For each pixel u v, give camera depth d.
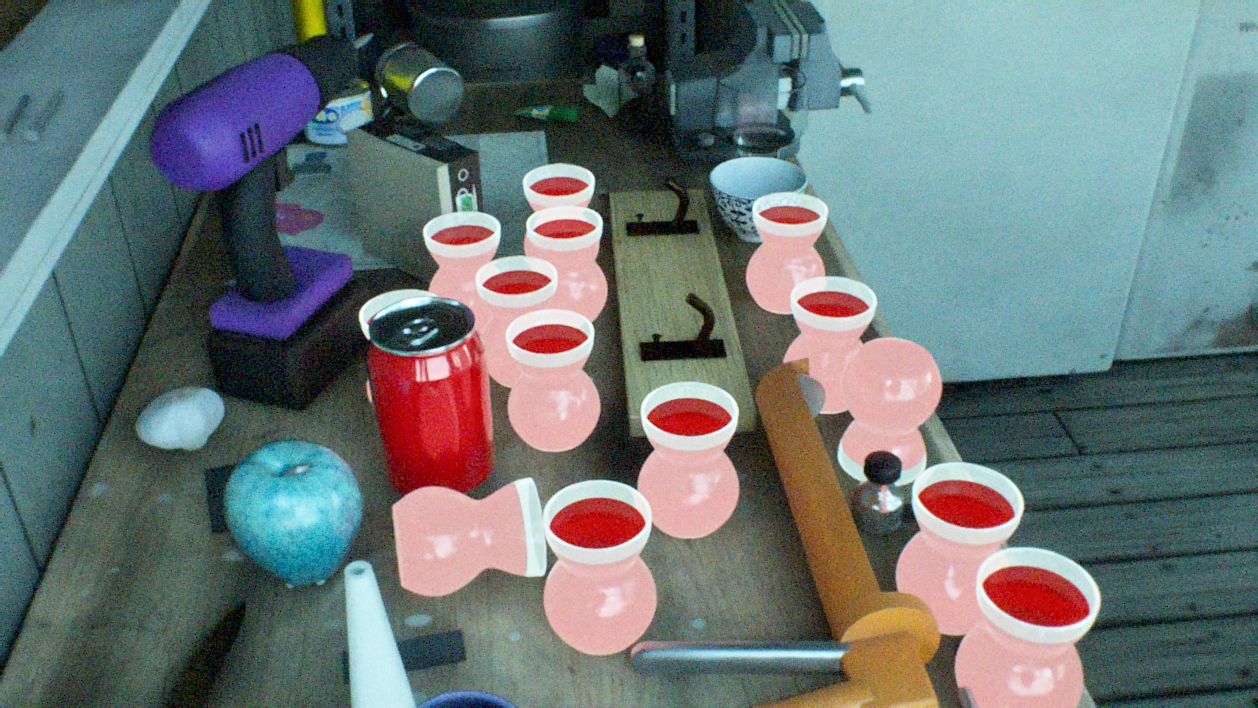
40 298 0.791
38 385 0.778
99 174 0.560
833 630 0.660
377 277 1.057
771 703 0.622
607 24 2.526
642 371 0.896
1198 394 2.410
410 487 0.787
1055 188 2.038
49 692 0.673
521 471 0.830
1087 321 2.195
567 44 2.220
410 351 0.733
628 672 0.679
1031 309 2.167
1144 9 1.882
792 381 0.817
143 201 1.024
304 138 1.313
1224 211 2.281
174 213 1.114
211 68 1.292
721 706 0.658
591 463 0.836
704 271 1.020
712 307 0.971
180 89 1.168
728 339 0.931
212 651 0.686
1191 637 1.872
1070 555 2.029
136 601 0.731
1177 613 1.915
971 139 1.972
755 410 0.854
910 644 0.640
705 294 0.988
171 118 0.756
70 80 0.657
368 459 0.843
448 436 0.765
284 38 1.732
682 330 0.943
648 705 0.659
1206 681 1.799
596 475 0.825
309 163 1.240
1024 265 2.115
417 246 1.028
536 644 0.697
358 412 0.890
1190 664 1.827
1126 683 1.798
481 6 2.122
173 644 0.701
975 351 2.205
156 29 0.727
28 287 0.471
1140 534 2.070
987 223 2.061
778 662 0.651
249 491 0.689
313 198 1.187
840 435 0.859
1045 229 2.079
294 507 0.688
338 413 0.889
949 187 2.015
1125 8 1.877
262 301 0.867
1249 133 2.196
